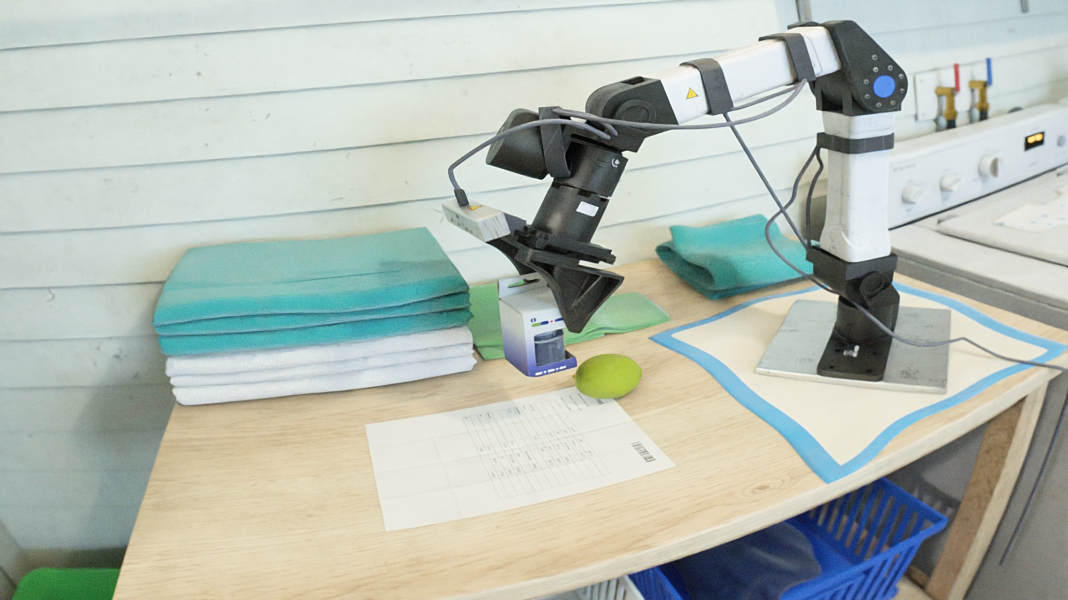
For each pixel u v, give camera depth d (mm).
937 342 534
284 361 604
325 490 434
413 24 923
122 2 814
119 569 645
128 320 788
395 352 636
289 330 611
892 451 404
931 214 1044
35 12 779
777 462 425
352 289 641
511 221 532
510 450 494
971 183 987
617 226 996
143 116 818
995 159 975
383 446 507
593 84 990
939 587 518
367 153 899
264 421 551
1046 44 1320
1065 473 501
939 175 962
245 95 859
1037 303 609
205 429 528
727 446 462
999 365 492
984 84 1172
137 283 801
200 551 337
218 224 839
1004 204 895
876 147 577
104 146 798
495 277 936
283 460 480
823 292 766
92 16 801
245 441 510
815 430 461
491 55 947
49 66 784
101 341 778
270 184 858
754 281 784
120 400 774
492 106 946
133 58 817
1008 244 743
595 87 990
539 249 510
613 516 384
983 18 1246
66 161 780
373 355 630
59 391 750
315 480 449
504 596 308
